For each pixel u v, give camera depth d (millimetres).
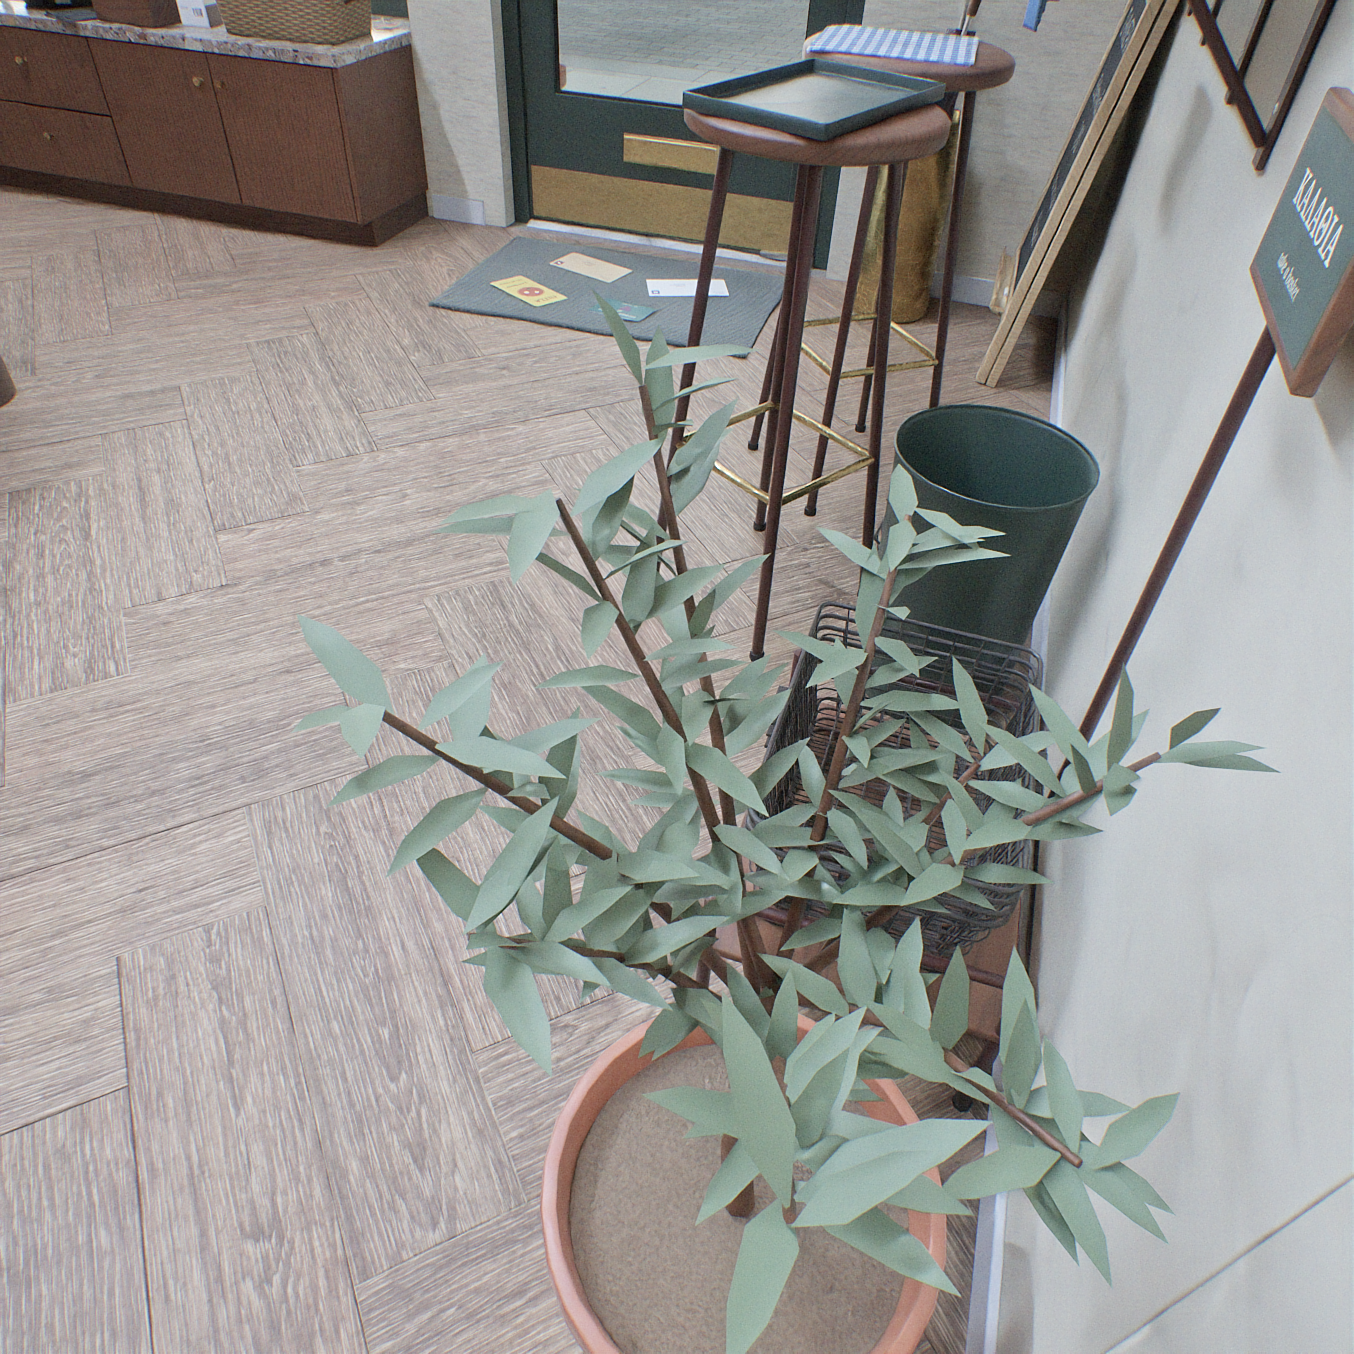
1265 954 514
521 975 327
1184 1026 596
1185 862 668
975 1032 924
